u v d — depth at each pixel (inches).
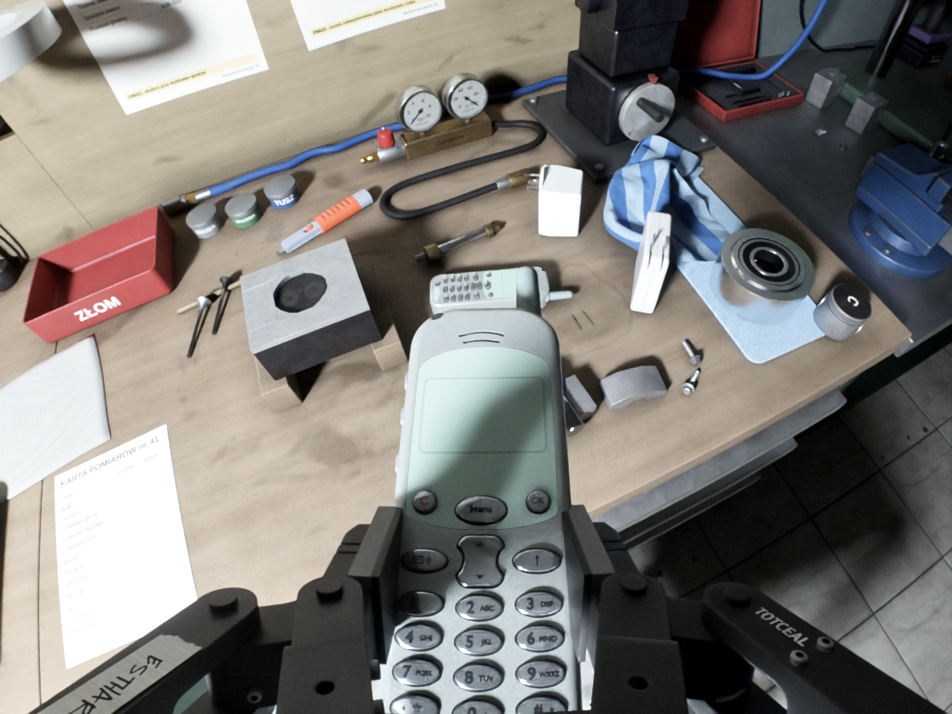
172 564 16.47
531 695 3.95
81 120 22.50
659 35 23.83
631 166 25.18
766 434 21.09
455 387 5.75
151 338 22.44
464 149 29.09
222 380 20.89
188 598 15.79
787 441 26.41
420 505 4.93
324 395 20.26
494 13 27.92
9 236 24.87
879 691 2.24
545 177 22.89
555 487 5.04
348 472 18.37
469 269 23.66
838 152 31.29
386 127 30.14
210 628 2.87
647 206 24.46
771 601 3.18
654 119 24.58
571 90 28.72
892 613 43.01
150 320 23.08
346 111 29.23
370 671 2.63
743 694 3.12
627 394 18.75
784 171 30.10
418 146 28.24
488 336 6.15
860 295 19.79
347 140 29.57
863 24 41.27
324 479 18.24
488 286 21.78
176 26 21.42
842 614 43.62
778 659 2.60
